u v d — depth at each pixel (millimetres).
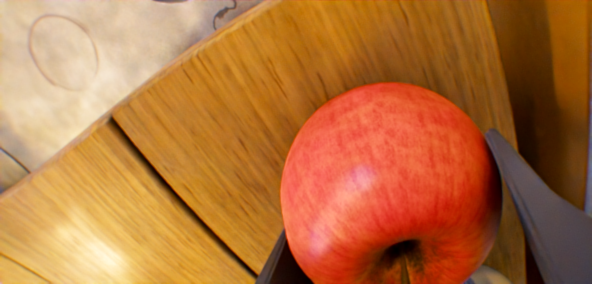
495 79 102
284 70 100
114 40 890
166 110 107
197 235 139
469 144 66
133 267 154
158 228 137
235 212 132
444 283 73
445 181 60
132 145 116
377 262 74
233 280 157
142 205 130
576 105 113
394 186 60
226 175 122
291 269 93
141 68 945
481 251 68
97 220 135
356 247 63
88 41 884
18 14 827
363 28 94
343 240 64
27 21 839
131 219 134
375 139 65
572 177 138
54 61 911
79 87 966
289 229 77
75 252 149
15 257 153
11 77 934
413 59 99
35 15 830
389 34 95
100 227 138
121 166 118
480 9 89
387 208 59
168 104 105
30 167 1145
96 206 130
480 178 64
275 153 117
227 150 116
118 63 931
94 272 159
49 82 950
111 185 124
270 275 86
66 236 142
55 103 993
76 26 856
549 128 145
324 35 95
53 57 904
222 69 100
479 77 102
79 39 878
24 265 157
